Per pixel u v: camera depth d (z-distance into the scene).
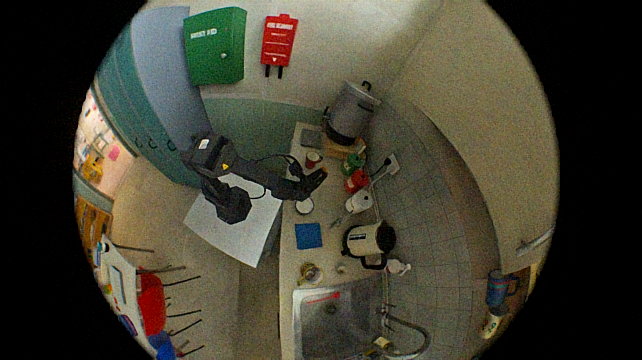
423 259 0.313
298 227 0.506
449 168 0.297
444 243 0.253
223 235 0.422
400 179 0.552
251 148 1.182
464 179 0.232
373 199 0.728
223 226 0.443
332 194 0.660
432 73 0.148
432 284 0.223
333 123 0.673
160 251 0.511
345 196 0.677
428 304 0.186
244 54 0.430
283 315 0.272
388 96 0.656
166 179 0.945
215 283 0.674
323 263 0.449
